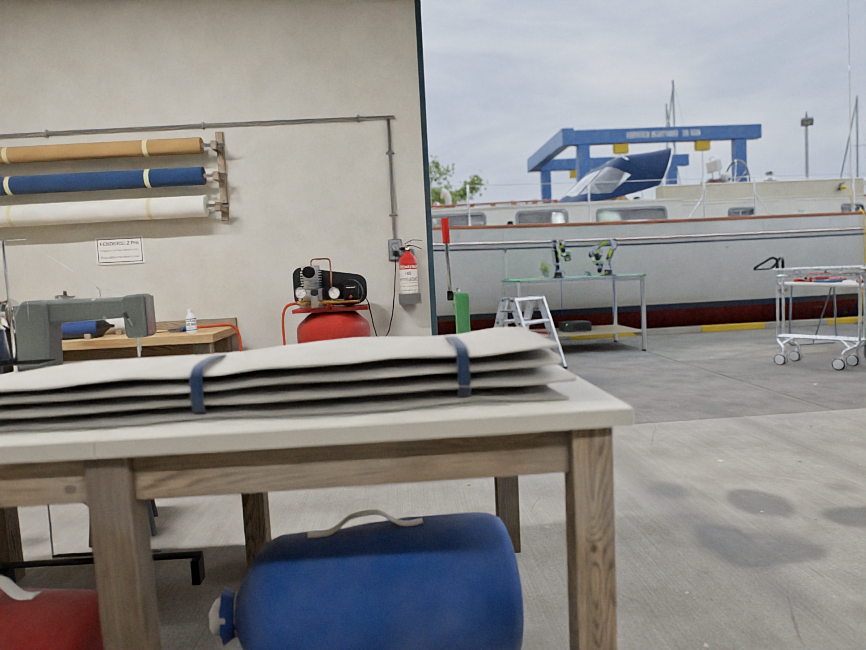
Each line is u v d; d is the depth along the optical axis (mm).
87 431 1200
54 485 1181
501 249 8659
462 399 1291
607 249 8707
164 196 3620
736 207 9443
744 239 8801
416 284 3627
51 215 3441
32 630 1367
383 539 1571
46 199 3588
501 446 1217
